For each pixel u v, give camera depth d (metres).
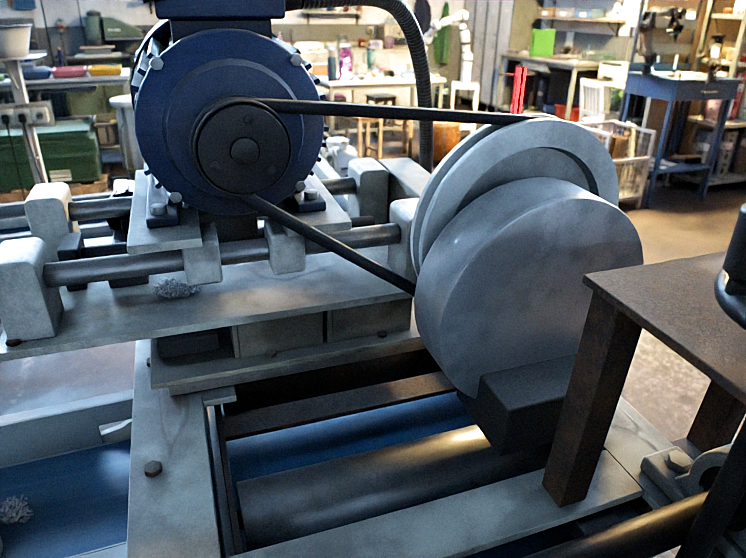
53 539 0.622
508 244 0.393
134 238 0.421
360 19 7.713
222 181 0.362
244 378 0.506
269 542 0.422
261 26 0.404
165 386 0.469
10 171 4.071
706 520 0.304
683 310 0.291
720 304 0.245
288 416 0.519
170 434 0.448
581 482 0.388
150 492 0.396
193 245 0.426
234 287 0.505
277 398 0.589
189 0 0.372
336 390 0.615
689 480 0.388
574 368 0.358
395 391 0.556
